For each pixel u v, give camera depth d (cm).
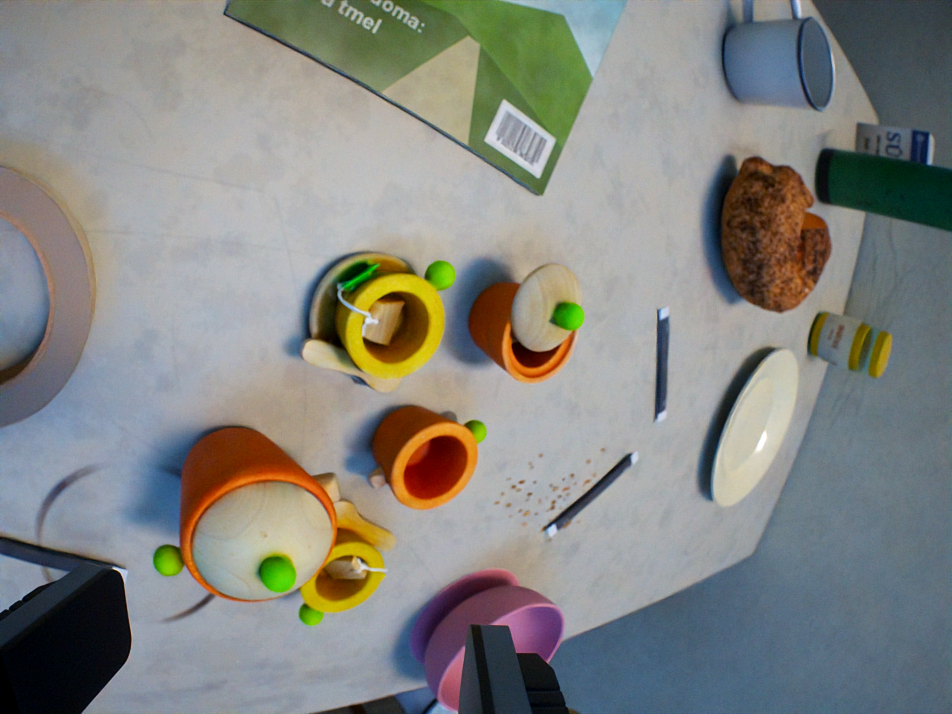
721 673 82.9
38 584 22.3
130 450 23.7
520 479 39.7
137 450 24.0
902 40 58.3
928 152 50.0
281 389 27.4
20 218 16.0
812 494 75.0
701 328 47.2
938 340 58.7
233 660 30.9
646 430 47.2
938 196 40.1
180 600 27.6
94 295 20.0
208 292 23.8
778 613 76.3
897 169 44.1
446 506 36.5
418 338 27.1
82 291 18.4
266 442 25.0
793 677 70.9
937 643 51.2
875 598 62.2
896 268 64.7
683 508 57.5
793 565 75.8
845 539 68.7
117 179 19.7
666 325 42.7
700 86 37.4
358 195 26.3
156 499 25.2
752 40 34.8
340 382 29.2
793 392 62.1
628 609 59.3
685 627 91.5
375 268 25.1
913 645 54.6
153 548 25.8
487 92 27.5
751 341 54.2
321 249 26.2
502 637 8.1
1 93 15.3
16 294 18.6
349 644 36.1
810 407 74.5
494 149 29.0
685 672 89.4
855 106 57.1
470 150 28.7
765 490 73.5
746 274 41.9
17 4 14.0
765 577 79.8
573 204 34.0
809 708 66.6
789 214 37.0
